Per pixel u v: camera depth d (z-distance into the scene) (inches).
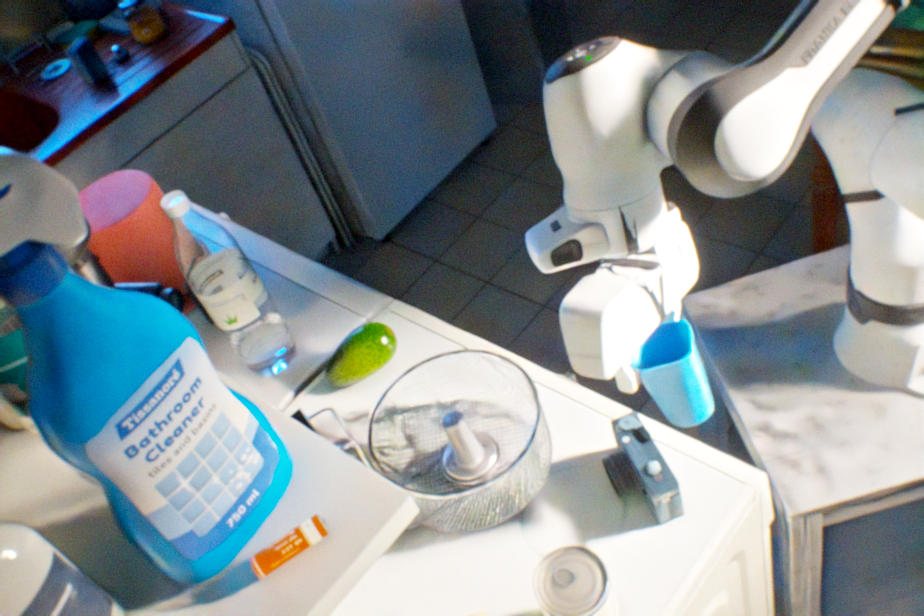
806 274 52.67
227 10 93.48
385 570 41.93
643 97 30.95
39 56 95.28
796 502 43.49
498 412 46.31
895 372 45.54
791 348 49.50
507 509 41.93
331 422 48.92
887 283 42.17
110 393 17.81
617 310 32.87
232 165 94.99
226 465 20.71
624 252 32.25
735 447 79.10
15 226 15.84
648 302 34.34
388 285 105.54
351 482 22.63
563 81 30.15
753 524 41.48
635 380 34.80
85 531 23.87
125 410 18.13
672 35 124.14
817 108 28.14
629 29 128.06
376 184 105.01
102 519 24.00
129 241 54.12
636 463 39.22
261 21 90.42
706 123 27.57
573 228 32.45
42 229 16.25
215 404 20.21
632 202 31.52
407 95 103.94
